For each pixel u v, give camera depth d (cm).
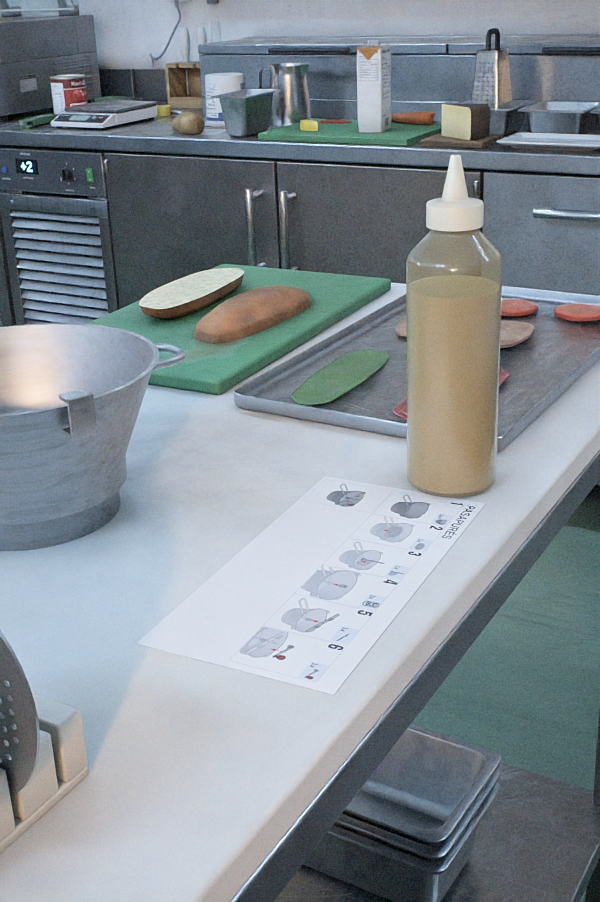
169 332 121.9
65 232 337.9
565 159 241.7
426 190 260.4
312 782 58.0
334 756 59.9
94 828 53.9
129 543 80.6
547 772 193.5
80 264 320.4
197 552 79.0
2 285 339.5
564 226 247.4
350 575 75.1
